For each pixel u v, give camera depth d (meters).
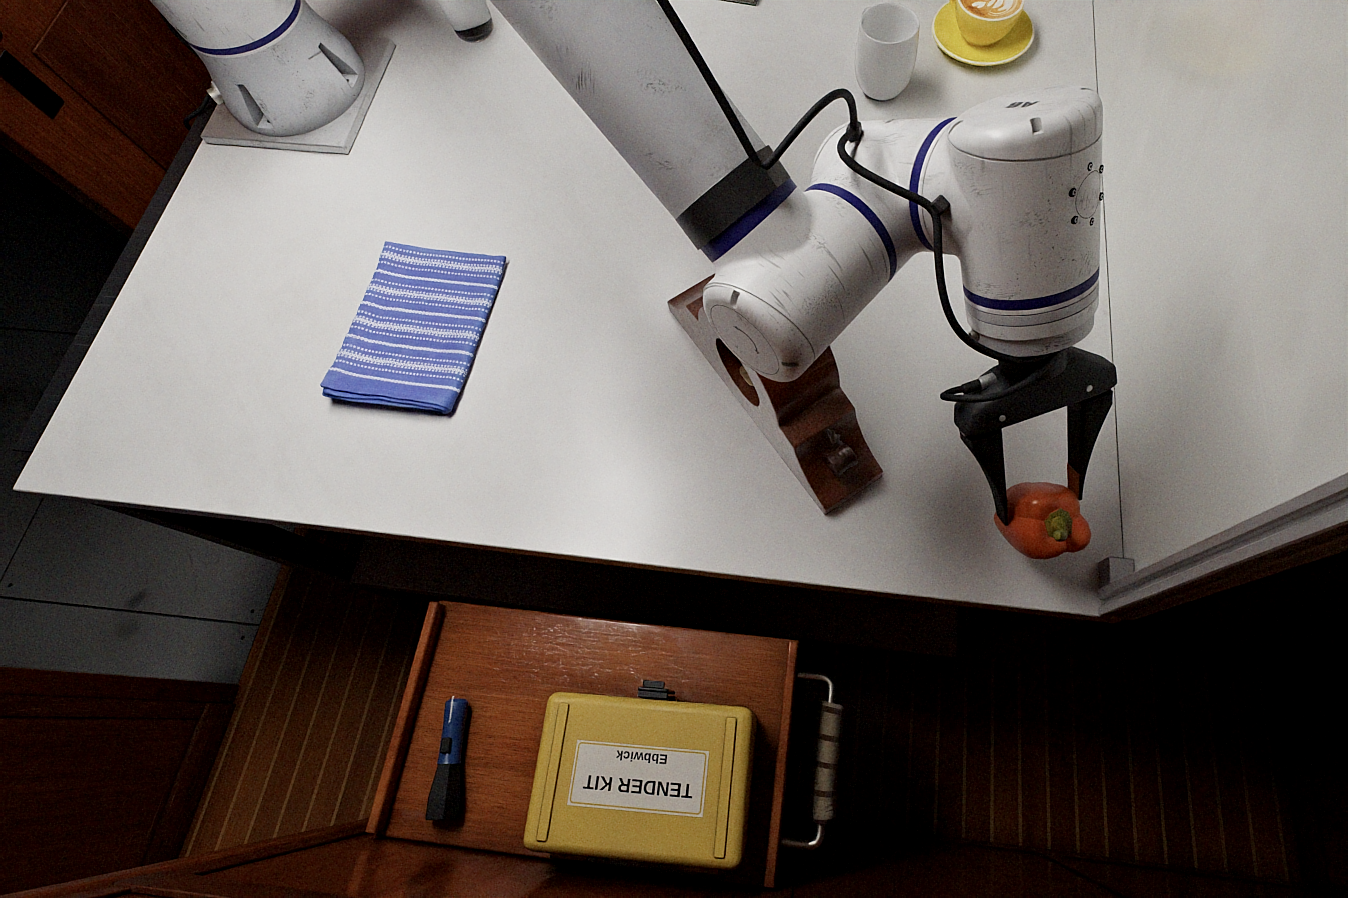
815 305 0.497
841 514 0.771
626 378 0.842
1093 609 0.724
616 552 0.765
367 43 1.048
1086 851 1.340
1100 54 0.985
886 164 0.521
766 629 1.282
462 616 0.868
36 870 1.143
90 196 1.090
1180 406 0.655
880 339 0.848
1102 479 0.775
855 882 0.848
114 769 1.258
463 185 0.960
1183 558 0.565
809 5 1.063
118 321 0.899
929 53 1.018
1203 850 1.334
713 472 0.795
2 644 1.563
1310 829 1.300
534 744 0.811
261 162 0.989
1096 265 0.495
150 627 1.565
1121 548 0.746
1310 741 1.323
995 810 1.372
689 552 0.762
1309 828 1.303
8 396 1.794
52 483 0.820
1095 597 0.729
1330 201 0.479
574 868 0.749
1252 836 1.340
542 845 0.697
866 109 0.983
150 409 0.851
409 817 0.788
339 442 0.825
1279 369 0.514
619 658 0.843
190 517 0.988
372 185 0.966
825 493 0.753
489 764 0.805
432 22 1.080
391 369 0.845
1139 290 0.773
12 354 1.840
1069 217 0.457
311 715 1.483
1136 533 0.718
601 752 0.726
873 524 0.766
